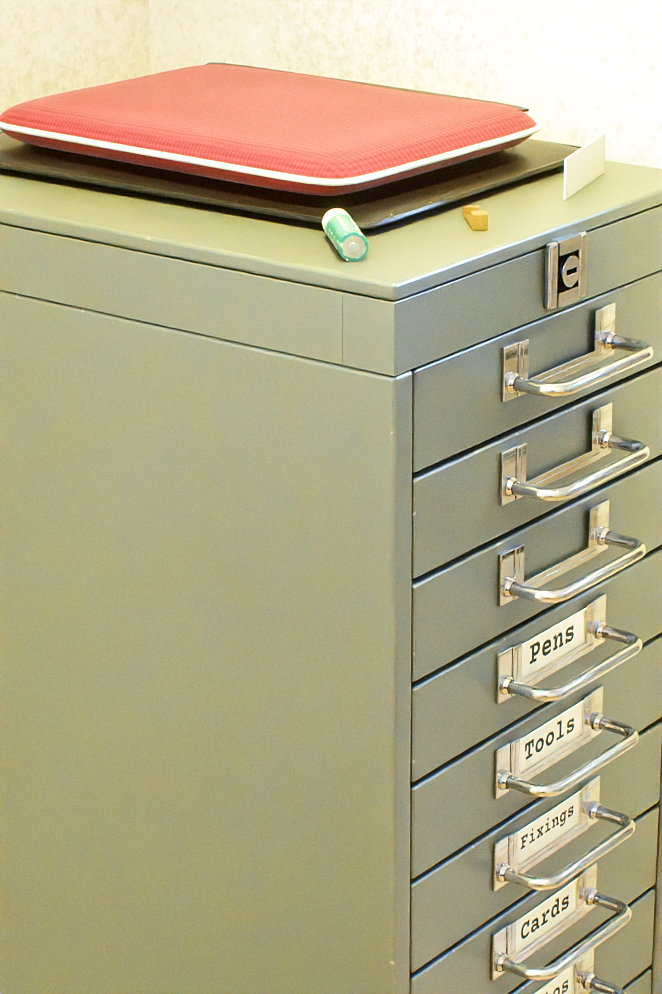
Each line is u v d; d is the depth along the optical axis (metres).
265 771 1.295
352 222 1.210
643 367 1.356
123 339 1.273
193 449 1.264
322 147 1.274
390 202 1.267
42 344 1.310
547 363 1.278
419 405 1.195
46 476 1.335
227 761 1.310
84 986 1.432
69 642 1.360
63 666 1.368
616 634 1.362
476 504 1.252
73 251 1.278
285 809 1.294
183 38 1.585
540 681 1.337
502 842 1.336
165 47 1.596
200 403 1.252
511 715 1.321
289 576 1.247
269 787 1.296
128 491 1.301
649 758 1.454
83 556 1.335
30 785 1.413
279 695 1.274
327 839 1.281
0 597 1.385
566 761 1.377
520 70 1.437
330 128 1.312
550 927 1.399
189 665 1.308
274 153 1.272
